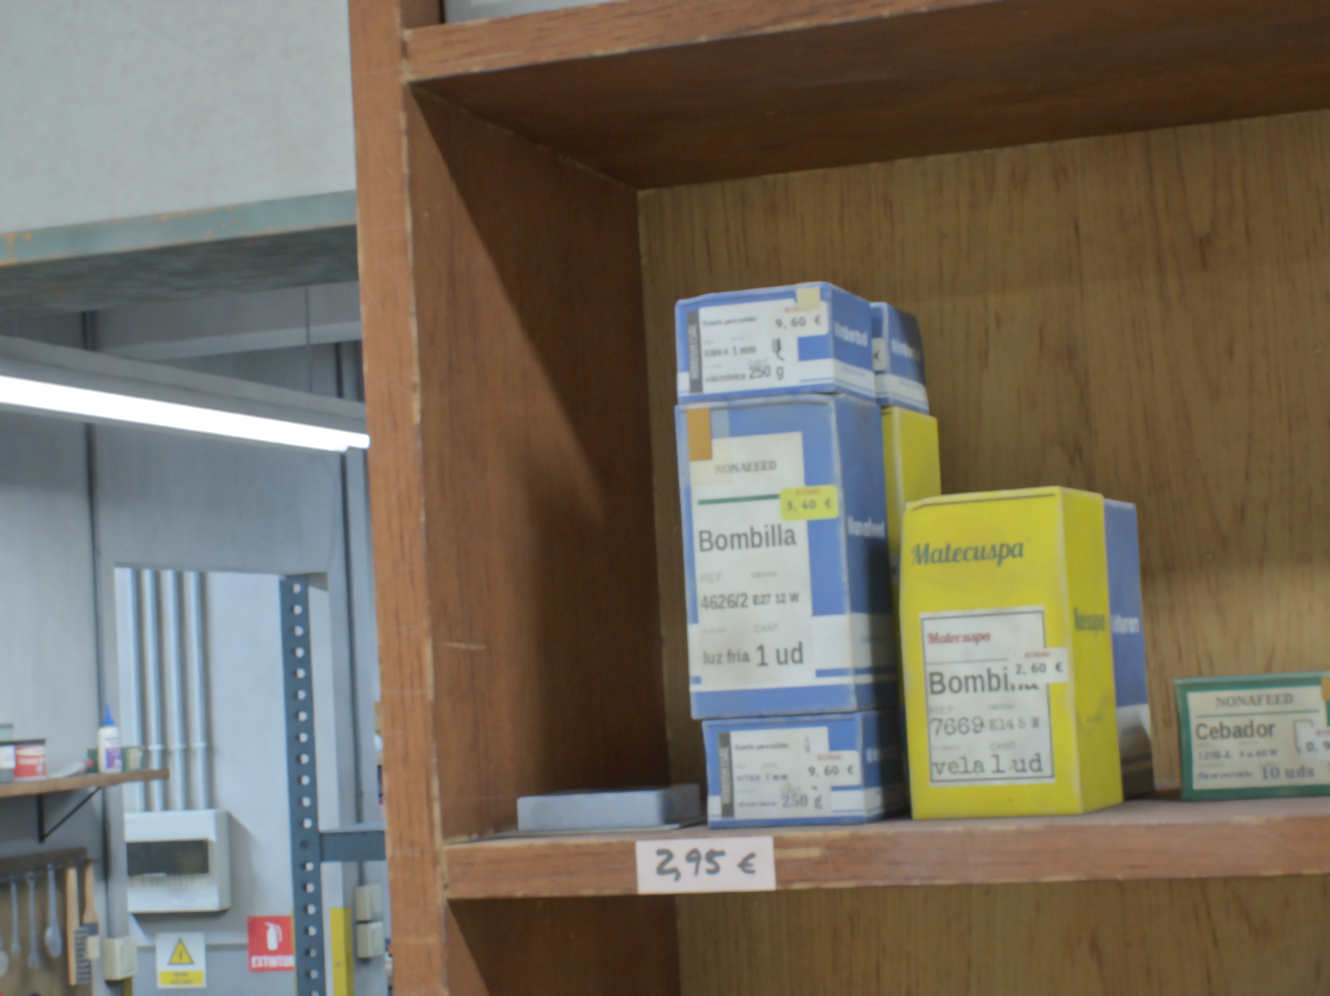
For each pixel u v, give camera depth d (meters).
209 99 1.311
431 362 0.980
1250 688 0.966
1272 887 1.111
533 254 1.087
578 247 1.138
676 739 1.199
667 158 1.146
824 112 1.069
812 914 1.175
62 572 5.886
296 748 3.103
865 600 0.966
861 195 1.184
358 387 7.410
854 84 1.021
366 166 0.978
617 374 1.173
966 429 1.163
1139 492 1.137
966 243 1.167
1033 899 1.143
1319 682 0.960
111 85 1.329
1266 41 0.987
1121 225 1.146
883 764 0.966
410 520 0.965
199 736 7.320
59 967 5.726
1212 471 1.128
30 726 5.719
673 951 1.186
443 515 0.980
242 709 7.312
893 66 0.995
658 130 1.087
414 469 0.966
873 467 0.988
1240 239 1.129
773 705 0.950
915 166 1.177
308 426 4.979
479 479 1.015
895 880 0.902
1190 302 1.134
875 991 1.164
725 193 1.205
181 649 7.383
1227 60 1.015
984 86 1.038
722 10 0.938
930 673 0.945
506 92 1.002
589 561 1.122
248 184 1.301
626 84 1.000
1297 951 1.106
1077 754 0.923
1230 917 1.116
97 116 1.331
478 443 1.017
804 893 1.176
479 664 1.001
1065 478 1.148
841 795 0.942
